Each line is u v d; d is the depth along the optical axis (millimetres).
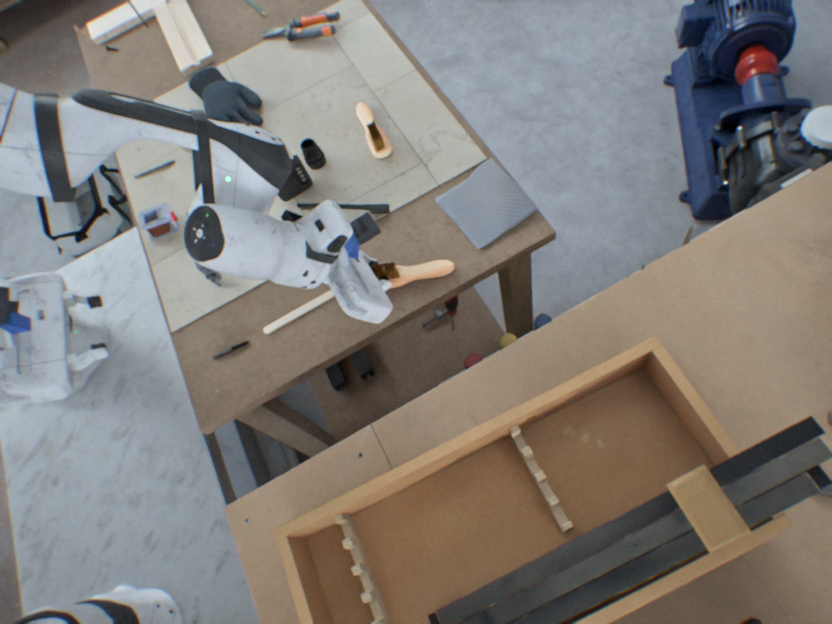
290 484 814
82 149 617
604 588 608
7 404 693
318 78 1166
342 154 1063
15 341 731
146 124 645
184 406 1037
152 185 1127
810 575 648
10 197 2293
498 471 757
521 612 627
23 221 2216
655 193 1722
